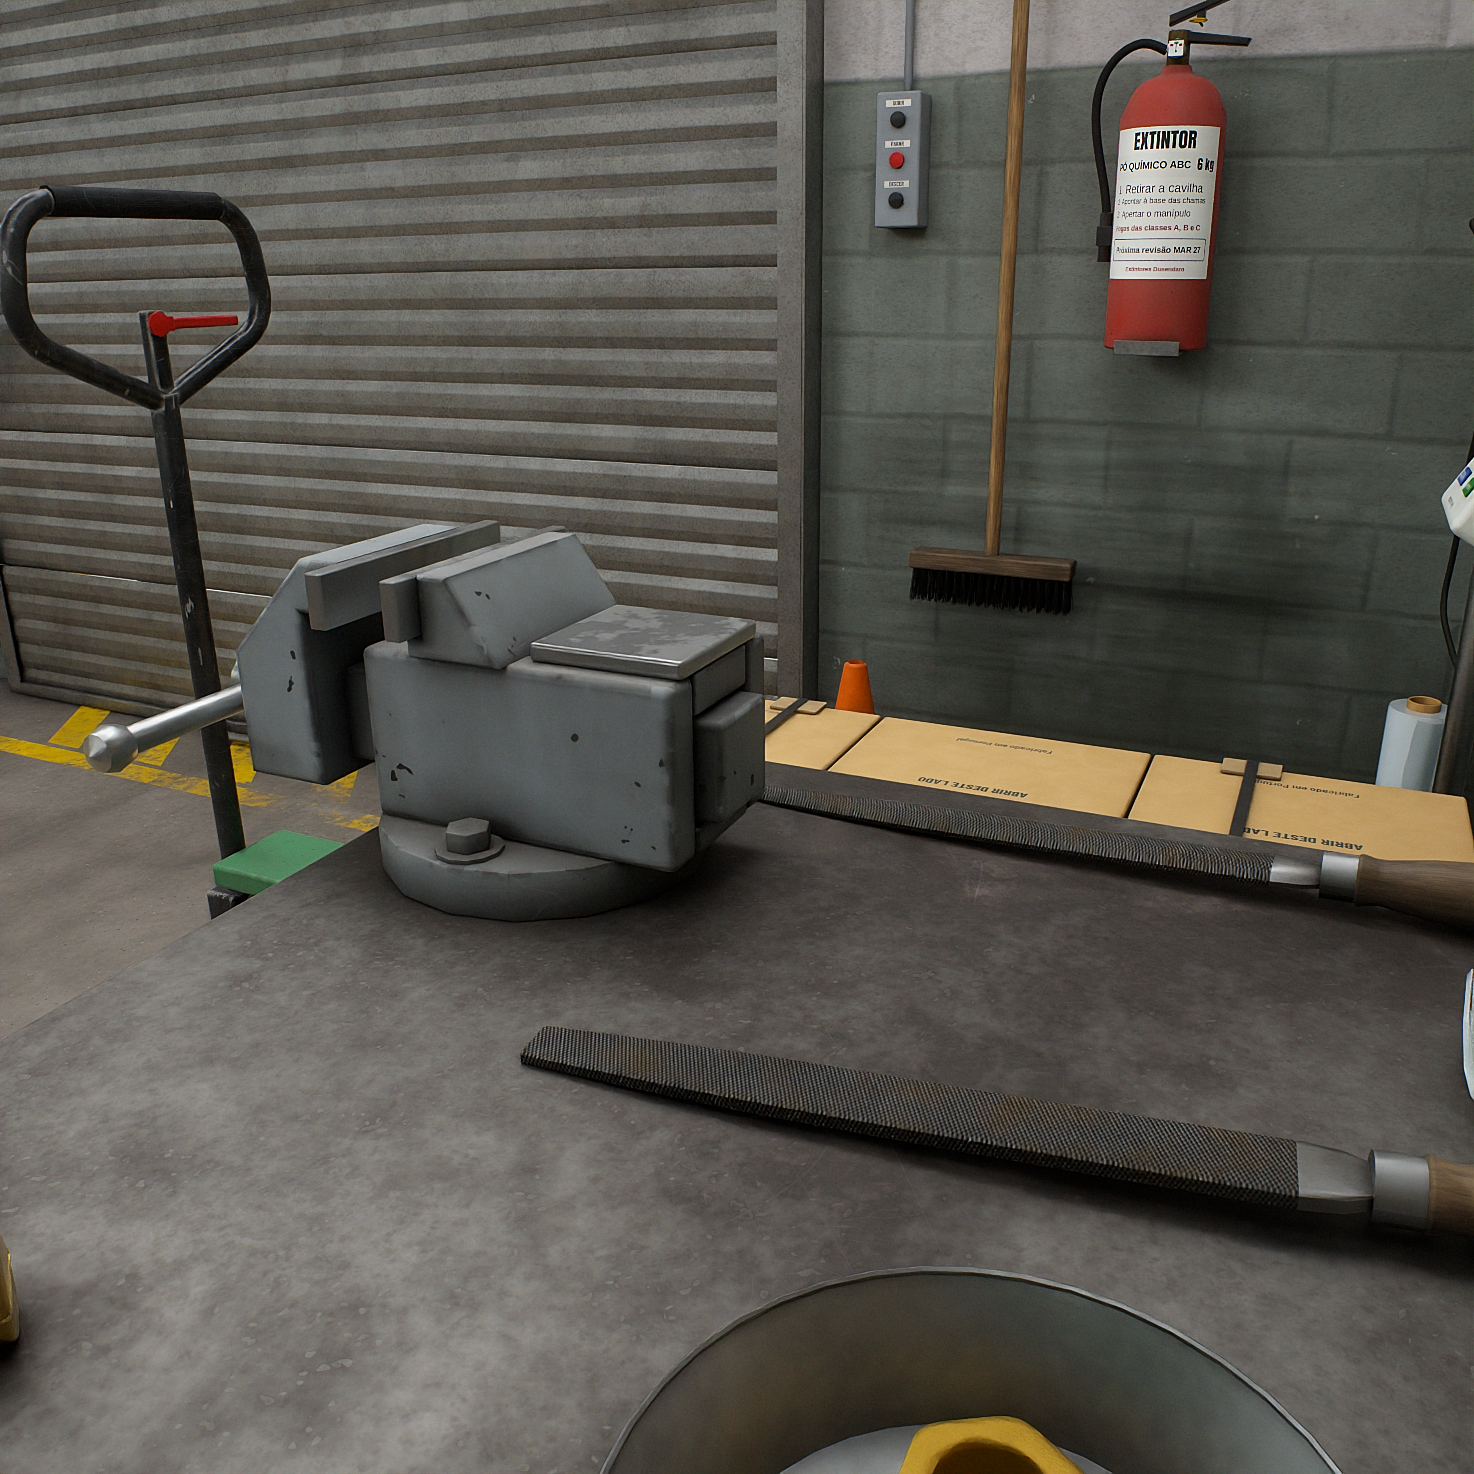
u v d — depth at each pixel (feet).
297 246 9.172
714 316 7.947
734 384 8.033
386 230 8.807
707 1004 1.505
